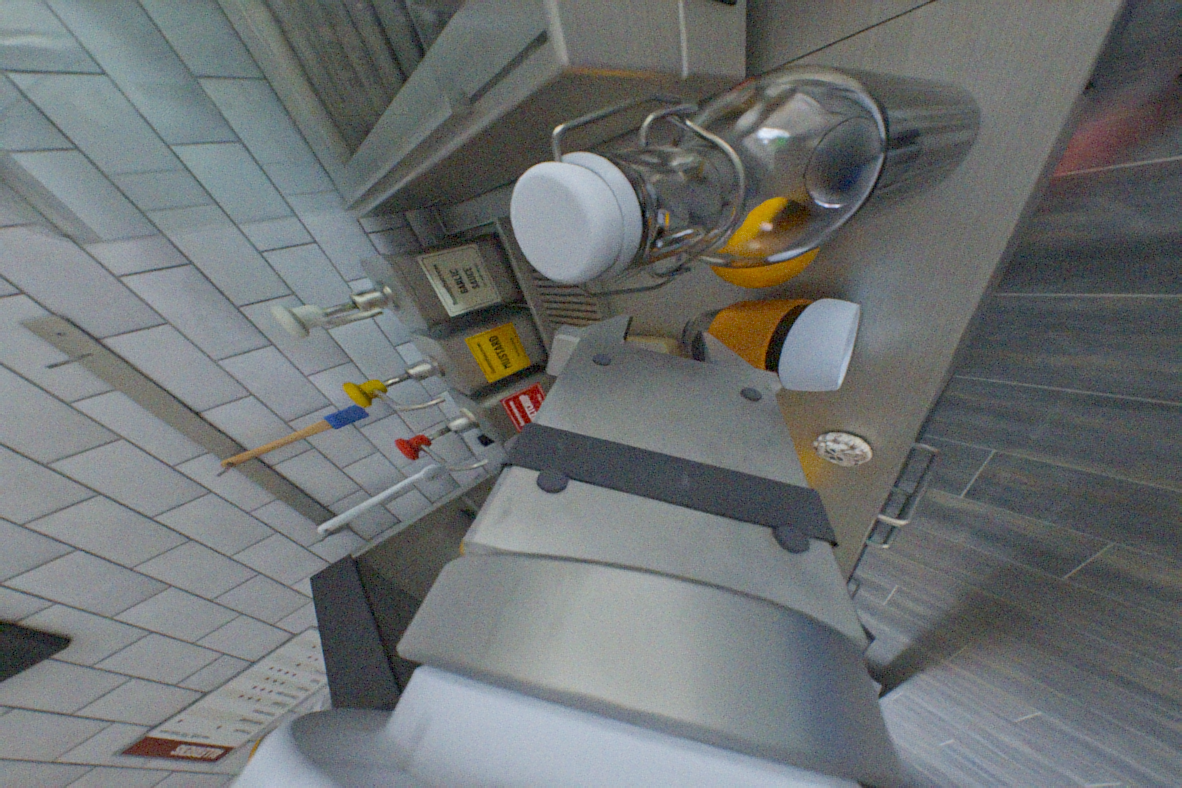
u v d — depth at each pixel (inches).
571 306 19.51
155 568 21.35
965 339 25.06
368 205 15.34
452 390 24.83
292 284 20.95
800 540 2.48
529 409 24.81
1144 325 28.44
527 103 6.78
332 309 17.50
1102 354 30.93
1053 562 44.59
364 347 24.47
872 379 11.45
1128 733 52.53
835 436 13.16
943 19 6.51
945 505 49.66
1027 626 52.83
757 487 2.88
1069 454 36.79
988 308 34.04
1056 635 50.54
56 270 15.66
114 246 16.43
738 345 10.48
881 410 11.88
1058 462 37.84
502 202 18.76
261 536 24.42
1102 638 46.37
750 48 8.52
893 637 77.00
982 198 7.53
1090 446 35.27
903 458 12.44
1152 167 24.10
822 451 13.64
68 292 16.05
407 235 23.83
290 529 25.44
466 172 12.08
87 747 22.23
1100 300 29.15
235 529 23.30
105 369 17.35
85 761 22.45
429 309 18.20
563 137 10.21
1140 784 56.83
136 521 20.09
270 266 20.17
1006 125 6.76
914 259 8.89
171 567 21.83
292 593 27.12
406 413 27.98
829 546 2.55
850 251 9.70
